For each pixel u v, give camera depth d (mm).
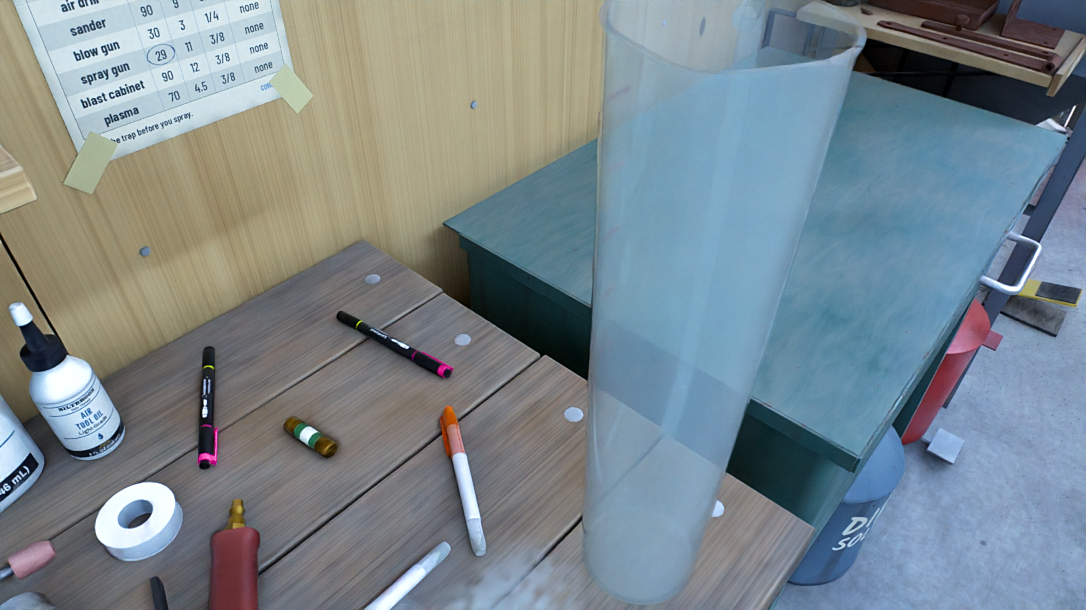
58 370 514
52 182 533
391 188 807
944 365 1454
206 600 474
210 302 691
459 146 861
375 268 762
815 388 636
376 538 513
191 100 588
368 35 693
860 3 1299
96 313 607
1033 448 1691
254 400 615
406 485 548
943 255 794
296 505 533
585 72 984
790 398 627
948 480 1622
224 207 657
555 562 499
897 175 934
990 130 1043
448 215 902
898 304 727
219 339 675
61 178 537
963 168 951
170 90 571
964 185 916
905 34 1172
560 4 882
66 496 536
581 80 985
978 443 1705
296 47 640
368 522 523
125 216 589
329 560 499
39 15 477
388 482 550
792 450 647
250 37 602
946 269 774
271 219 703
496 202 875
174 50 559
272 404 612
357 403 613
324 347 667
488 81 848
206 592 478
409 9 715
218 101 607
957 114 1084
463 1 764
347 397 619
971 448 1694
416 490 545
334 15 655
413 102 775
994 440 1712
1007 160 971
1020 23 1227
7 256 531
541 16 866
